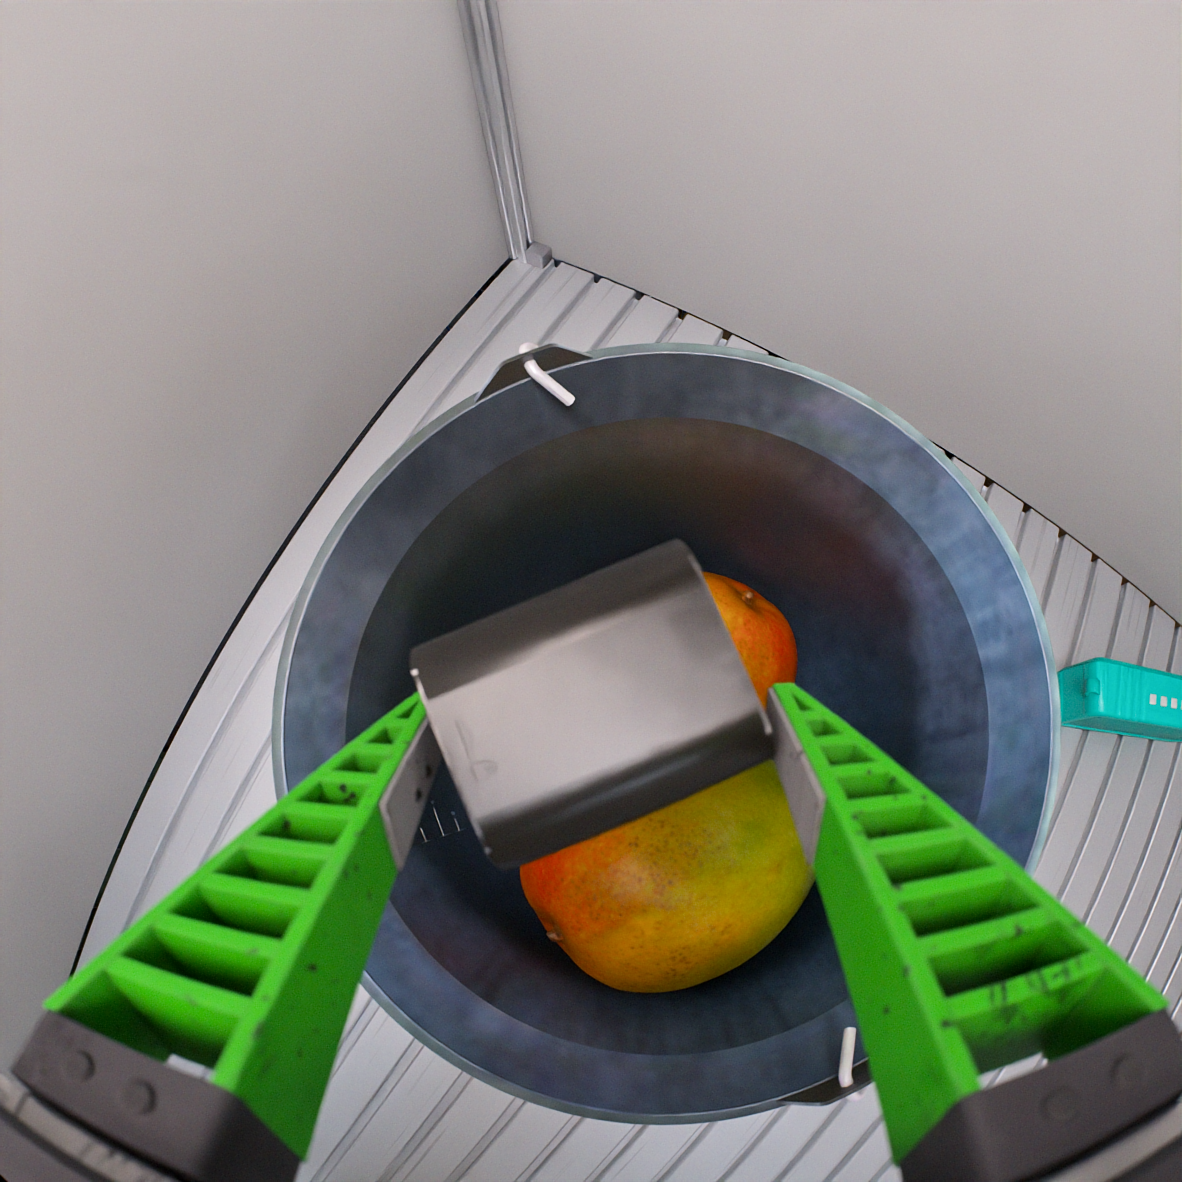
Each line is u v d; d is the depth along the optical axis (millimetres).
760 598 401
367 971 208
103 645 358
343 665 270
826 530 337
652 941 246
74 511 292
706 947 248
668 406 298
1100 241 253
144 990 53
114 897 428
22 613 277
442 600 336
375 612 286
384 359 510
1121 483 395
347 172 347
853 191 344
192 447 365
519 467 309
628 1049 229
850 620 367
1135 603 469
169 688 447
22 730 301
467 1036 209
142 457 327
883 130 288
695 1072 212
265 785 457
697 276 509
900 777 95
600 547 408
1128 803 428
